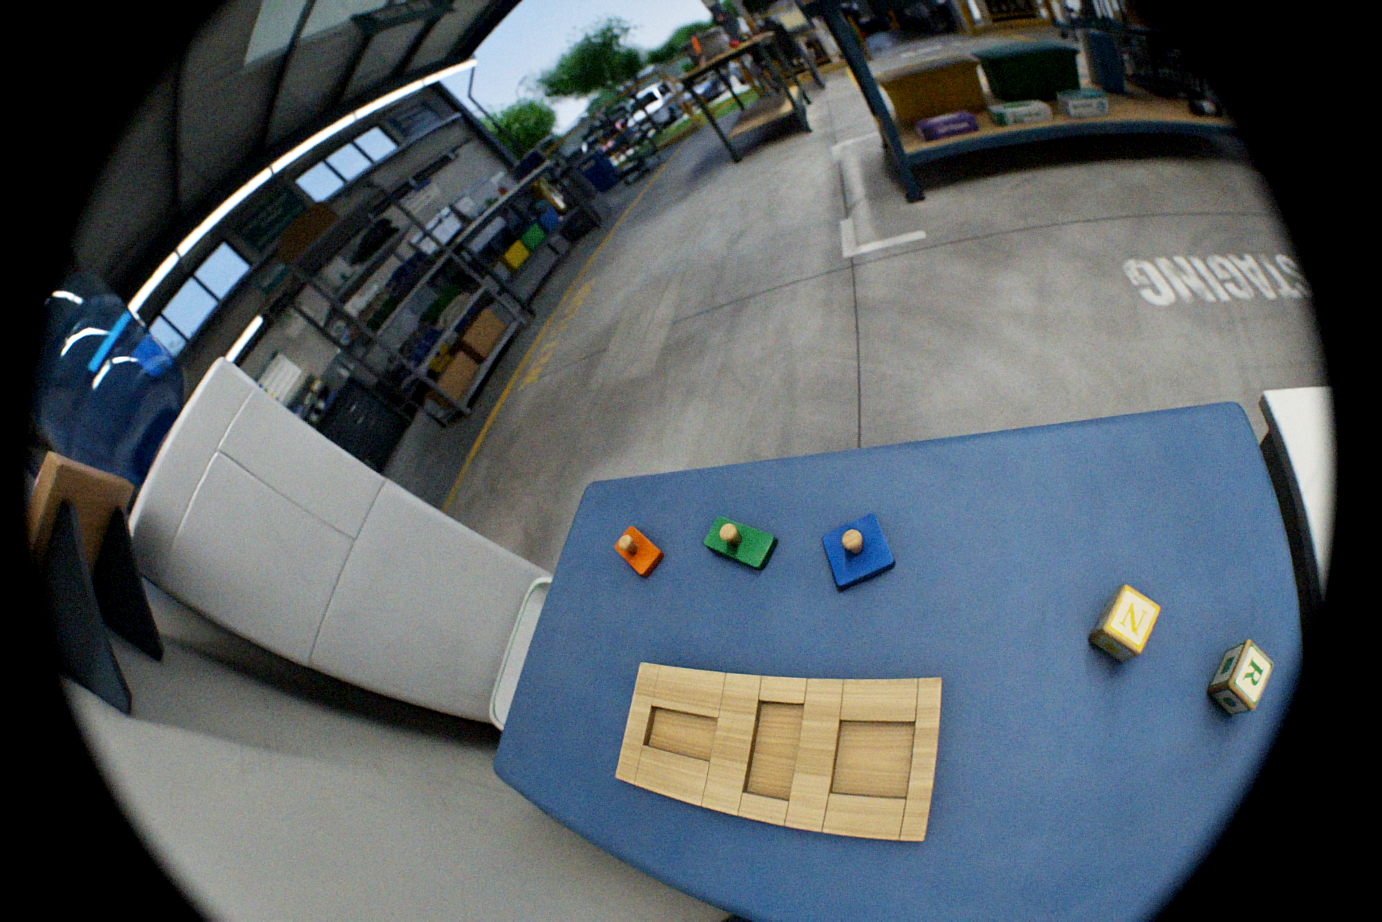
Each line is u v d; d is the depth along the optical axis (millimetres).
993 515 260
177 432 287
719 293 1584
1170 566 149
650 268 2190
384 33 2520
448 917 160
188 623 334
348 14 1724
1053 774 143
